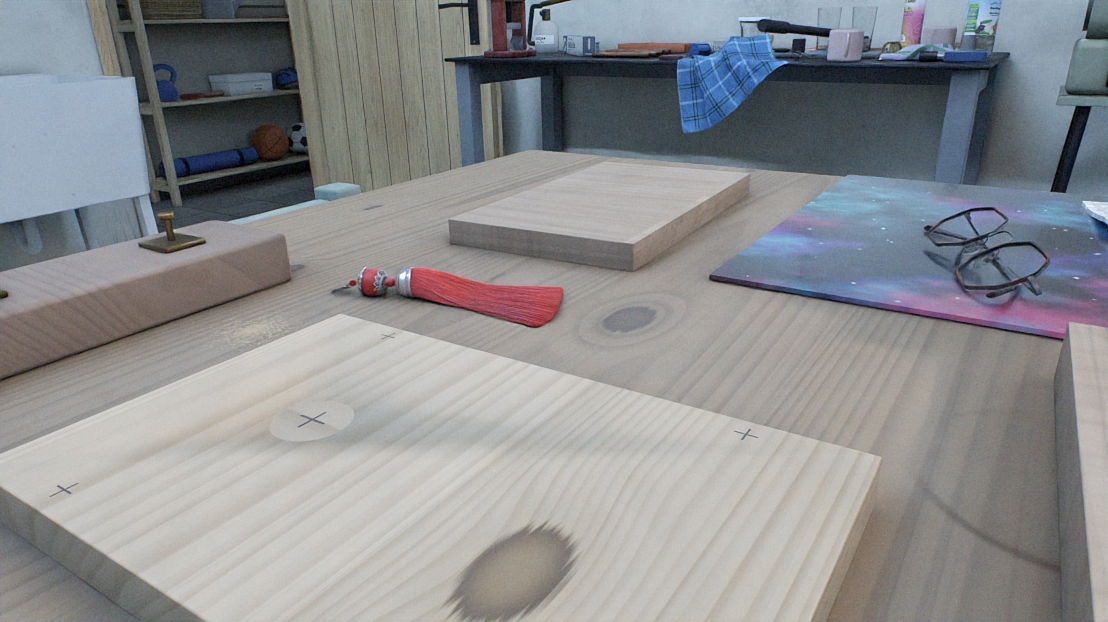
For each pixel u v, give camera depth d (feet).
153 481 0.730
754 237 1.704
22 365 1.098
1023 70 7.108
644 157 9.557
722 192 1.904
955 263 1.461
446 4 9.397
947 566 0.682
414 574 0.600
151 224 7.602
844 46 6.111
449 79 9.998
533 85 10.103
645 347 1.148
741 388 1.016
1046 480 0.804
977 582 0.663
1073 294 1.290
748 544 0.626
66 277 1.209
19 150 6.433
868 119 7.983
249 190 15.880
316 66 11.197
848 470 0.725
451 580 0.593
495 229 1.623
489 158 10.129
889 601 0.643
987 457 0.847
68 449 0.789
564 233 1.546
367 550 0.629
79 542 0.656
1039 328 1.155
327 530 0.654
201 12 14.632
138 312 1.229
